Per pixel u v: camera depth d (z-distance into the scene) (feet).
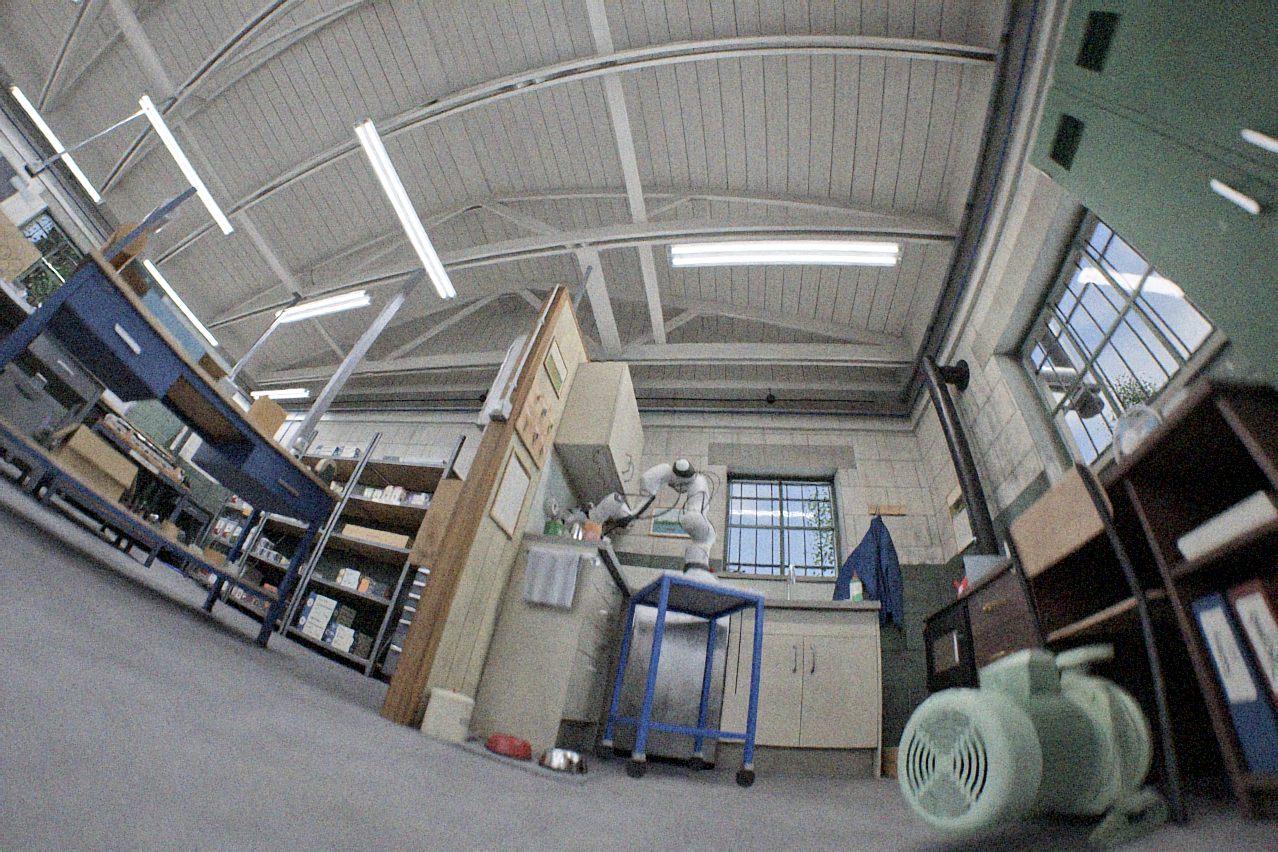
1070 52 1.950
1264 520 0.894
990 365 6.402
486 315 18.531
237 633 4.921
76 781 0.468
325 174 12.628
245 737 1.403
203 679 1.905
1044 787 1.145
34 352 4.260
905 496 9.161
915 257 8.861
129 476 3.544
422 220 14.276
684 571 6.194
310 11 8.325
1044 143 2.698
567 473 8.038
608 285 15.216
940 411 7.105
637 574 9.725
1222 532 1.153
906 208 8.113
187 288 14.235
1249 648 0.887
